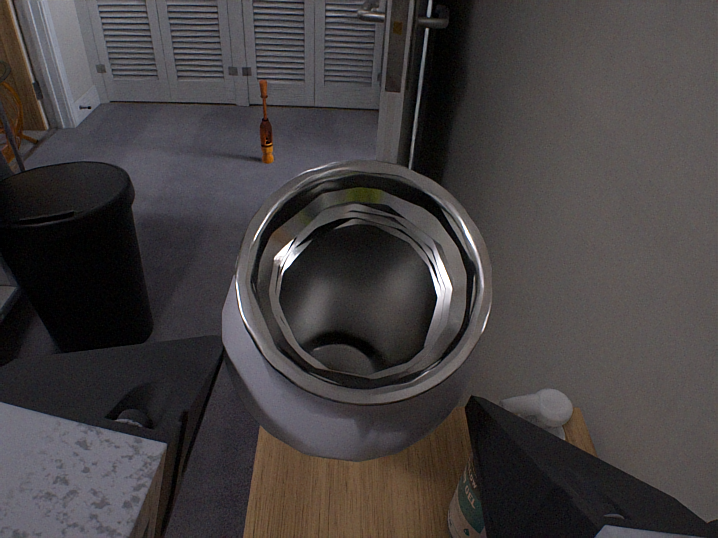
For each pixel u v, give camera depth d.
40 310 1.364
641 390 0.449
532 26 0.751
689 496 0.372
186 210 2.177
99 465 0.061
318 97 3.059
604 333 0.522
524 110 0.783
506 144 0.870
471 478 0.354
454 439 0.493
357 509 0.434
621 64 0.498
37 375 0.079
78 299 1.342
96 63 2.887
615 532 0.077
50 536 0.051
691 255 0.389
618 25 0.502
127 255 1.372
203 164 2.496
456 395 0.121
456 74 1.280
